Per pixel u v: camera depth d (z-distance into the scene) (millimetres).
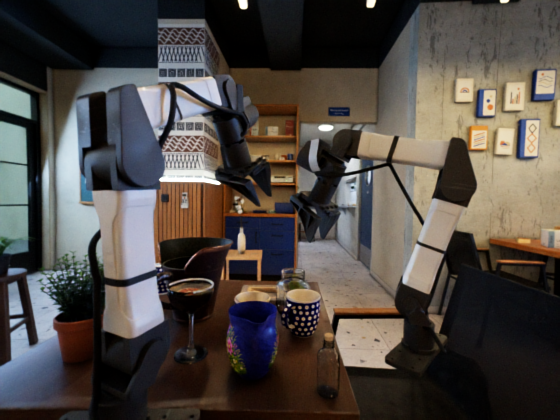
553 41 2484
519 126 2500
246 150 589
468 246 2117
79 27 3454
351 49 3736
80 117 344
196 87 448
